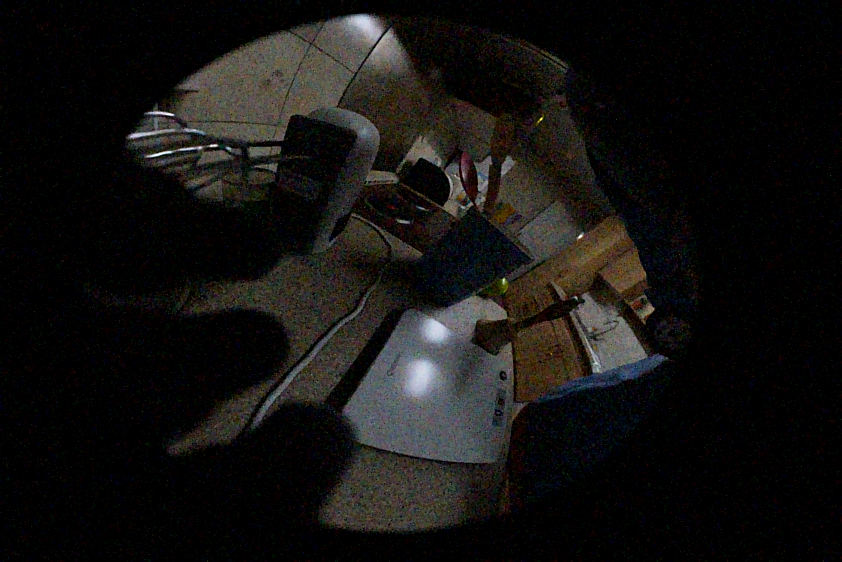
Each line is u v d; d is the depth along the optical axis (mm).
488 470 81
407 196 608
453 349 181
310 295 166
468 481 69
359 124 88
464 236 187
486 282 201
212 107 62
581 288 1461
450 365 163
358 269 225
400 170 747
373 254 262
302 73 91
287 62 64
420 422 104
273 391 87
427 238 419
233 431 52
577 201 1816
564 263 1570
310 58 72
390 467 73
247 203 137
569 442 86
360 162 117
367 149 110
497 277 193
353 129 89
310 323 146
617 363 663
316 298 167
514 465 110
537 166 1800
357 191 158
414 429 97
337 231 194
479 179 1630
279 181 118
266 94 93
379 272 233
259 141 65
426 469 77
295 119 75
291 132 83
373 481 59
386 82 185
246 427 59
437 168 666
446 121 584
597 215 1644
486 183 1630
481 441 101
